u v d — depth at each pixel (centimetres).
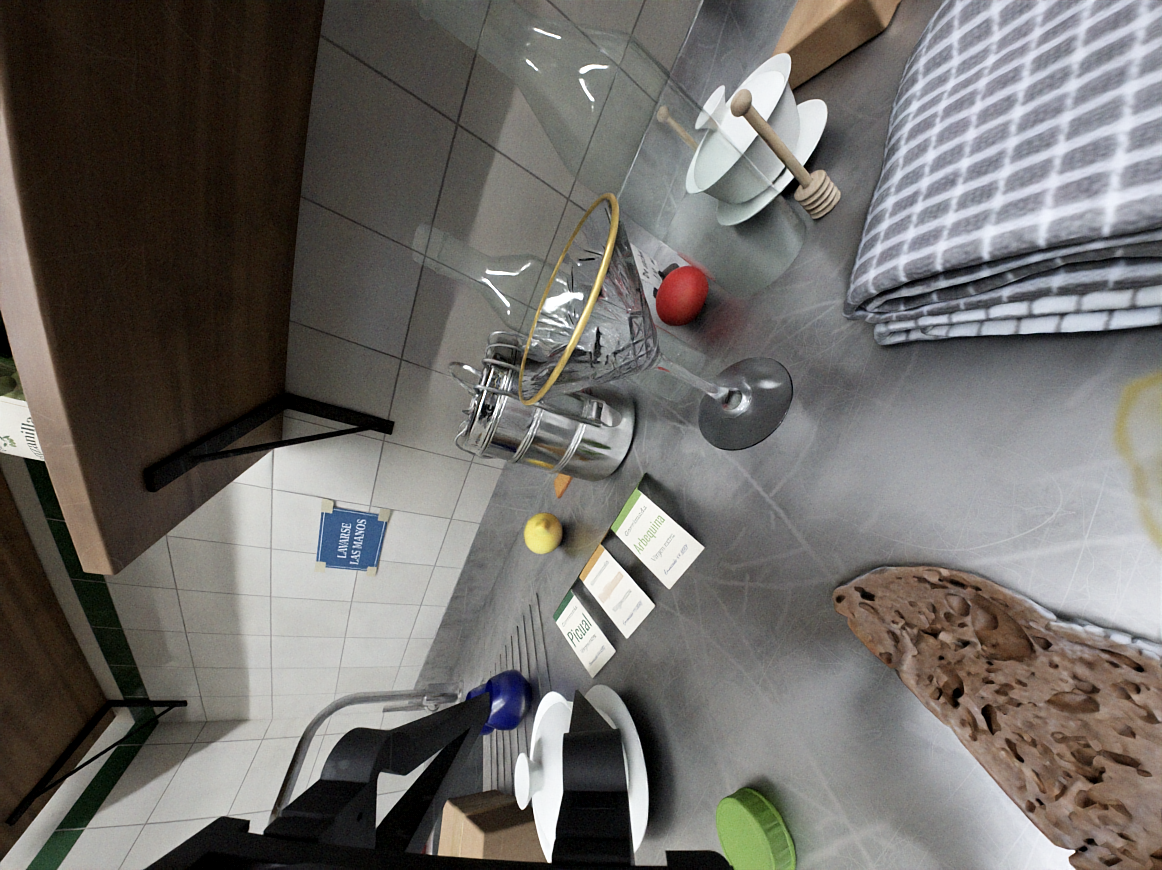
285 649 65.8
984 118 9.4
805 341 19.9
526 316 44.1
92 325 16.9
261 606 58.0
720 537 21.6
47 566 43.3
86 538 20.7
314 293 36.3
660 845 18.5
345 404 43.6
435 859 6.4
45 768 48.4
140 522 23.9
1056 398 10.3
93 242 15.8
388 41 27.9
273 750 73.2
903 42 18.6
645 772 19.5
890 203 11.8
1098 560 8.7
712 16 31.9
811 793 13.1
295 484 47.5
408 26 27.7
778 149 18.3
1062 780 7.5
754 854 13.0
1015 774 8.2
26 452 20.2
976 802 9.2
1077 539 9.1
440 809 10.9
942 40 10.9
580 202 38.8
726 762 16.7
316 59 27.1
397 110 30.5
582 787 7.9
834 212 20.3
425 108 30.9
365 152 31.4
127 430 20.9
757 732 15.9
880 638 11.8
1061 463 9.8
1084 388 9.8
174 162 18.6
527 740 37.1
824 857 12.0
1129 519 8.4
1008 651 9.2
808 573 16.1
